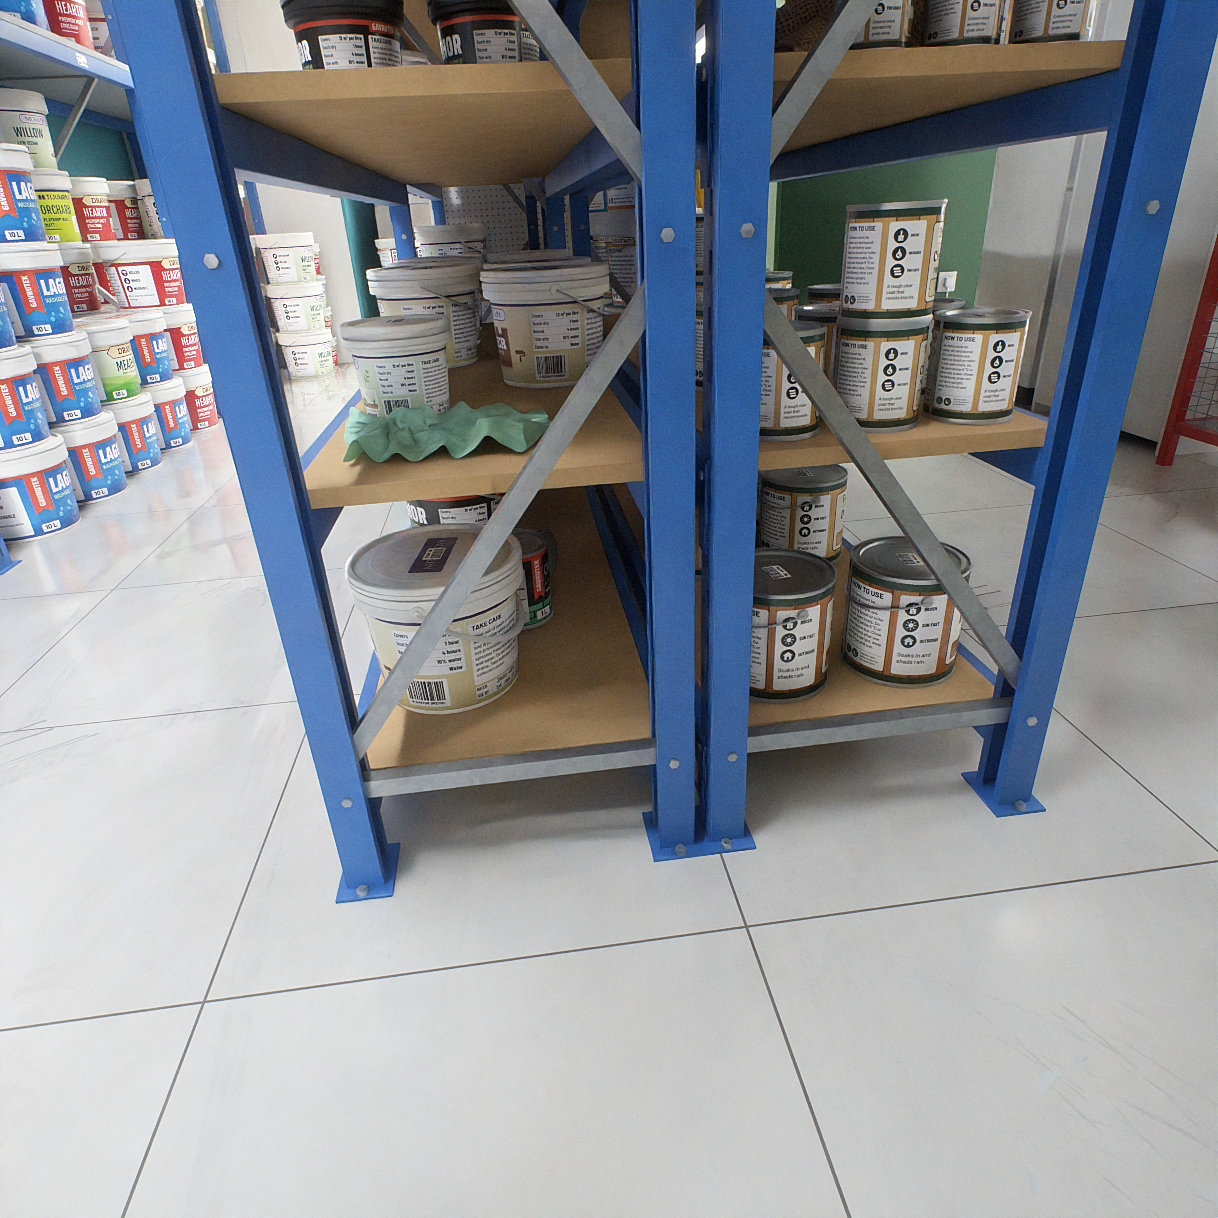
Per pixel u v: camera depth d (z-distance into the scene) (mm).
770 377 850
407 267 1508
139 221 3677
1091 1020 769
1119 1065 728
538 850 1014
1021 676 962
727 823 995
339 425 1081
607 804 1087
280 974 863
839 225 3402
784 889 936
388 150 1107
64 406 2361
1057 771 1103
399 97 671
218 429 3368
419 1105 727
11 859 1048
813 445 857
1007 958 836
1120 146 750
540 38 626
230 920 935
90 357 2578
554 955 868
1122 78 721
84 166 3836
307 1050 781
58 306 2303
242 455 723
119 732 1309
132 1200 666
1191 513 1949
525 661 1177
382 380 996
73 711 1375
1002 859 961
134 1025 816
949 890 922
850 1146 677
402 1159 685
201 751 1248
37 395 2160
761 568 1058
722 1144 683
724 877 957
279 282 4218
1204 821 1002
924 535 866
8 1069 779
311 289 4265
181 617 1698
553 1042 776
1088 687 1286
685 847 992
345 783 896
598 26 2212
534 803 1097
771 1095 719
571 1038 779
